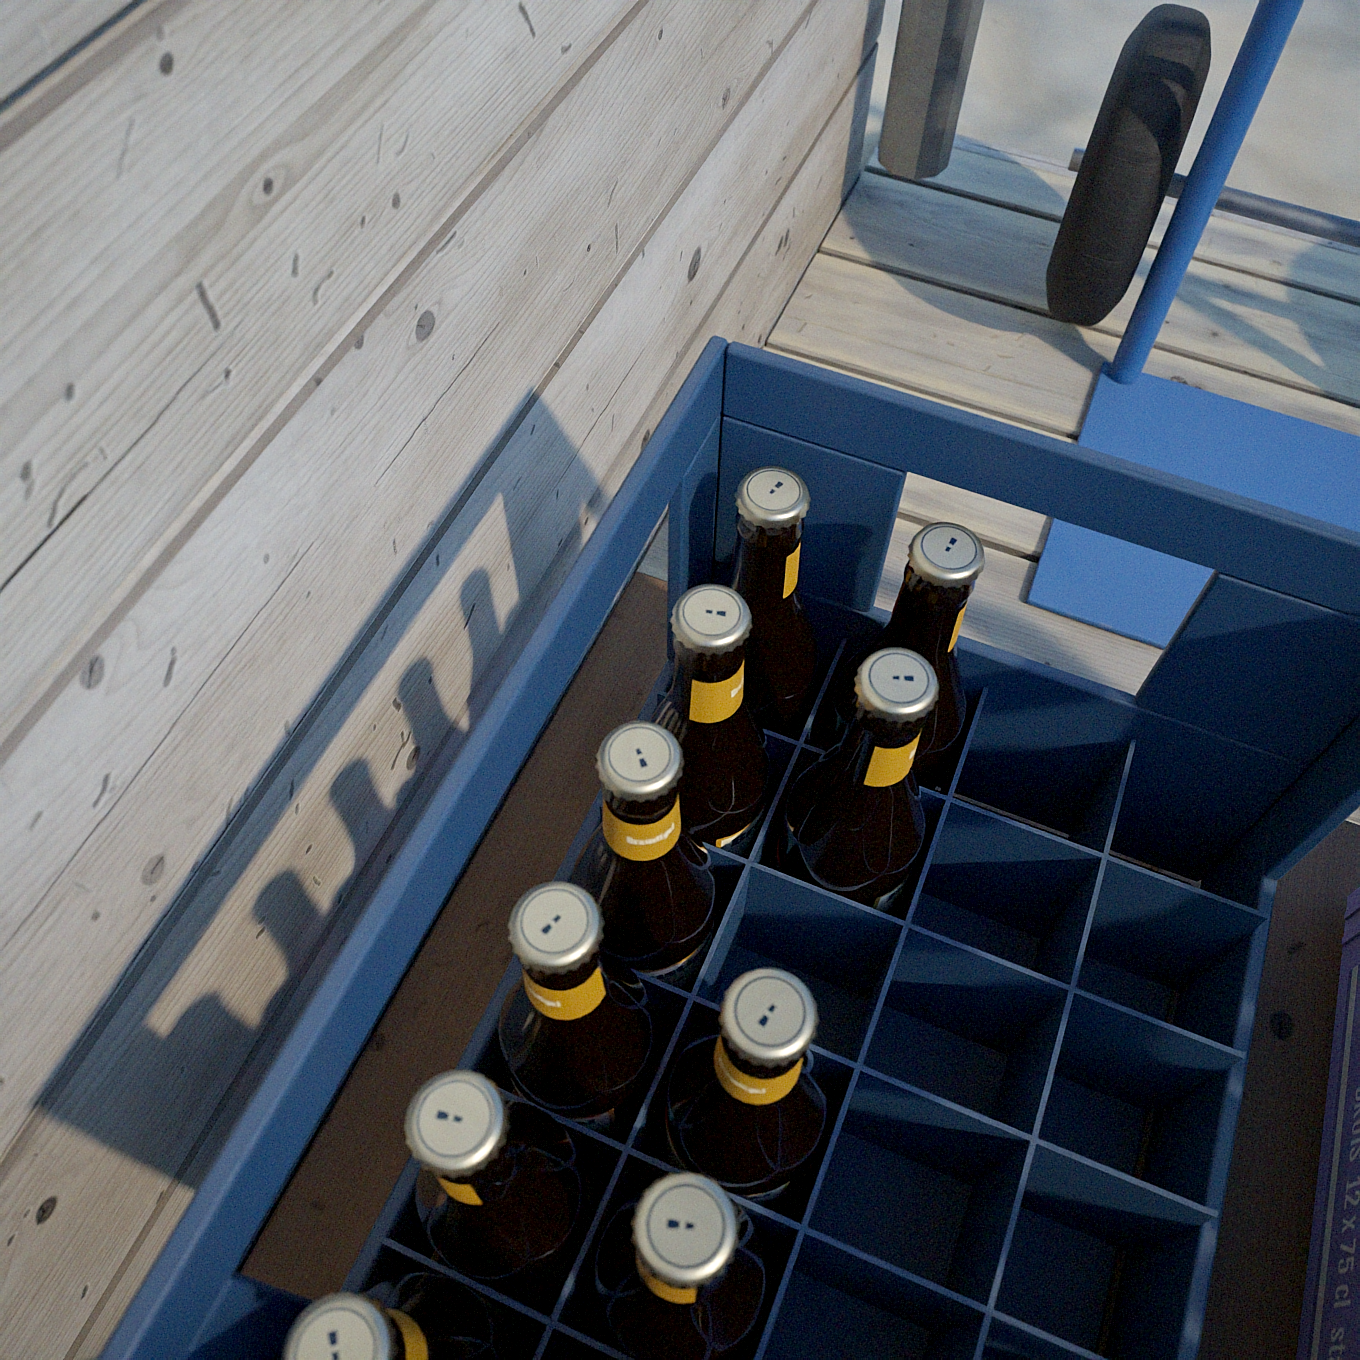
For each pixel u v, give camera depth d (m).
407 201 0.450
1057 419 1.017
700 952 0.504
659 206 0.703
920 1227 0.521
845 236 1.149
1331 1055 0.568
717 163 0.775
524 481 0.653
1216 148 0.842
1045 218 1.178
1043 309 1.096
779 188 0.940
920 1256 0.515
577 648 0.411
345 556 0.497
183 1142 0.537
